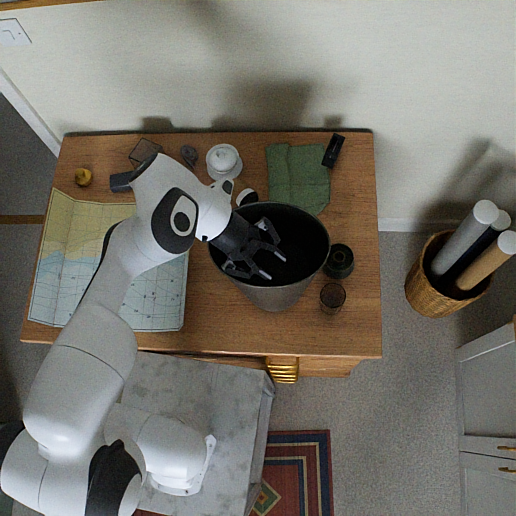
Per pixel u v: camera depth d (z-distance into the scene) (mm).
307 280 1009
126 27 1089
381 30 1062
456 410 1875
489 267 1457
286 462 1862
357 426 1890
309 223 1061
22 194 2402
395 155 1579
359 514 1774
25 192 2404
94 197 1430
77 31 1101
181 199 736
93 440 554
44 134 1515
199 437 879
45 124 1481
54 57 1190
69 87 1309
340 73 1215
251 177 1407
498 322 1981
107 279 740
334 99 1320
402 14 1011
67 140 1514
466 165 1604
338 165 1398
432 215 2008
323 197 1364
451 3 968
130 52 1172
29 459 547
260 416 1791
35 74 1254
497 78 1178
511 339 1340
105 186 1440
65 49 1161
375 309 1244
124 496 545
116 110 1412
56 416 513
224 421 1222
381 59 1154
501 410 1396
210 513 1146
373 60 1160
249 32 1095
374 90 1270
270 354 1230
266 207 1064
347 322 1239
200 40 1126
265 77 1248
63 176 1467
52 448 532
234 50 1156
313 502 1801
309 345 1227
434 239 1799
